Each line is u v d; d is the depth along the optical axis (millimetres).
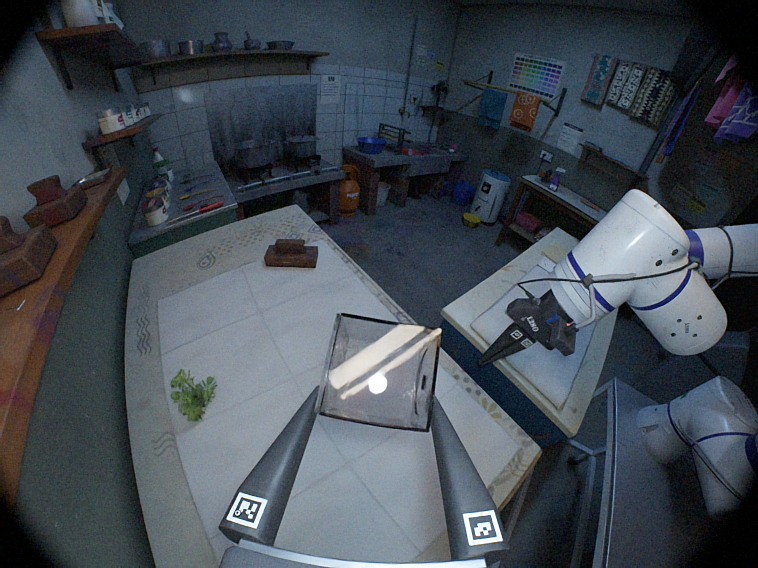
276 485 93
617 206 203
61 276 159
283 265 694
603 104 1413
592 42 1205
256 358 486
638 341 1644
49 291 139
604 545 286
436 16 1871
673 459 371
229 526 67
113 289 488
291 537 258
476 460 371
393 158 2293
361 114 2331
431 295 1846
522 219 2319
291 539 255
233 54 1159
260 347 507
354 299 638
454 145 2799
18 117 188
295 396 440
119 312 487
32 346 102
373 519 294
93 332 343
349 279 690
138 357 426
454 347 609
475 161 2870
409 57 2121
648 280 179
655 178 1309
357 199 2441
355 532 276
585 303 236
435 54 2236
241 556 55
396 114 2567
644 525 288
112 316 444
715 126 373
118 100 704
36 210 191
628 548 262
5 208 170
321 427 403
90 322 343
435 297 1835
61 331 249
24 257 126
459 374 509
